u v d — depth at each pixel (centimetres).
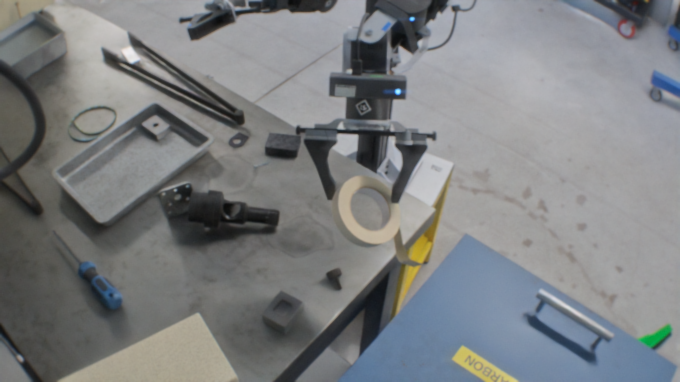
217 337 79.5
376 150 137.9
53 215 93.8
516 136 233.5
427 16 75.3
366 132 71.8
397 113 241.4
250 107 113.0
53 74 122.0
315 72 259.9
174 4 304.2
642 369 78.9
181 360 70.1
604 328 79.9
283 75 258.2
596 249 194.1
